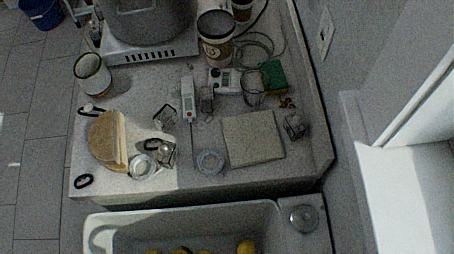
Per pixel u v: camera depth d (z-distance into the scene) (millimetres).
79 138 830
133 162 784
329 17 634
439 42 288
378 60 428
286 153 798
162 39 833
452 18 261
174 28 822
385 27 428
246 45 937
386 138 462
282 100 854
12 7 2356
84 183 778
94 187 773
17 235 1602
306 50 804
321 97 777
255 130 819
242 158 783
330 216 787
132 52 865
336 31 621
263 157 781
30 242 1587
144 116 851
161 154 740
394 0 390
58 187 1719
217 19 797
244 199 928
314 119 751
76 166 797
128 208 910
